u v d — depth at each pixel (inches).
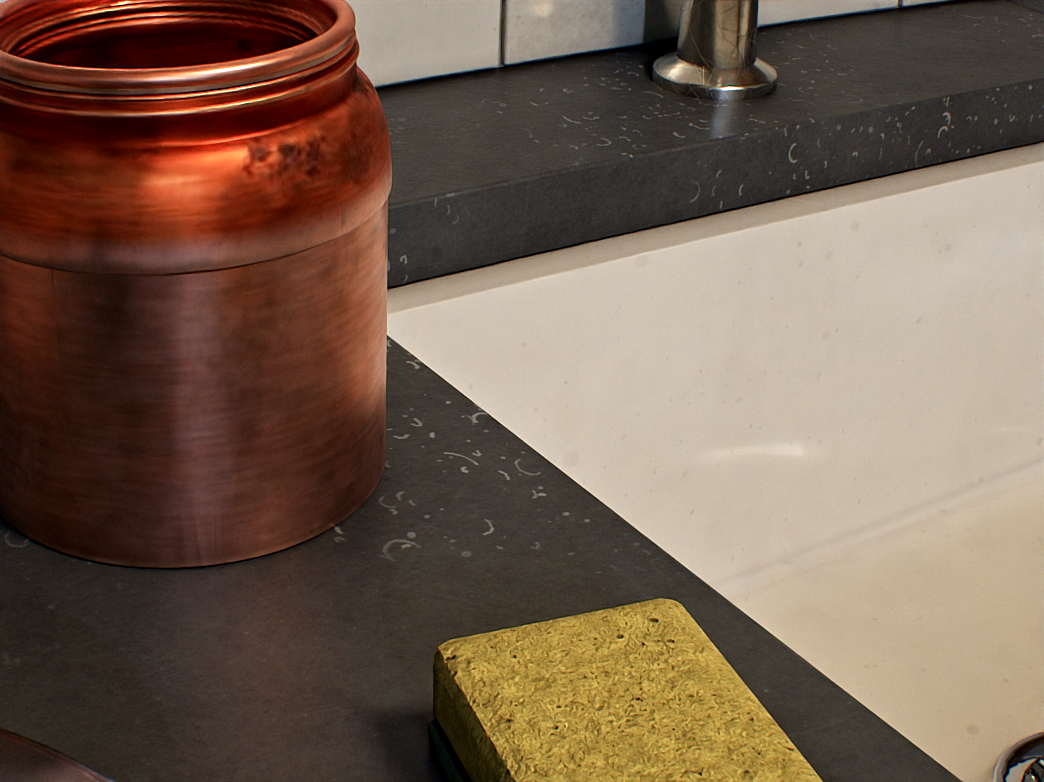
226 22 19.04
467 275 27.99
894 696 30.77
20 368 17.13
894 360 33.71
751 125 30.57
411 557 18.18
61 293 16.46
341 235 17.20
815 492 34.00
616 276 28.86
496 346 28.06
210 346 16.75
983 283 34.32
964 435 36.01
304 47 16.51
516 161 28.56
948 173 32.96
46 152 16.08
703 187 30.10
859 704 16.15
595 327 29.06
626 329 29.46
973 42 36.09
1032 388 36.73
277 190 16.41
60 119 16.01
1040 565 34.65
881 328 33.11
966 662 31.70
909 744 15.61
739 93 31.73
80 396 16.95
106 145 16.01
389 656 16.65
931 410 35.02
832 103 31.88
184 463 17.26
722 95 31.70
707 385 31.09
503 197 27.84
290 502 17.99
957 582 34.07
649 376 30.21
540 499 19.27
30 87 16.04
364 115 17.42
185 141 16.08
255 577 17.75
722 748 13.69
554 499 19.28
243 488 17.60
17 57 16.14
